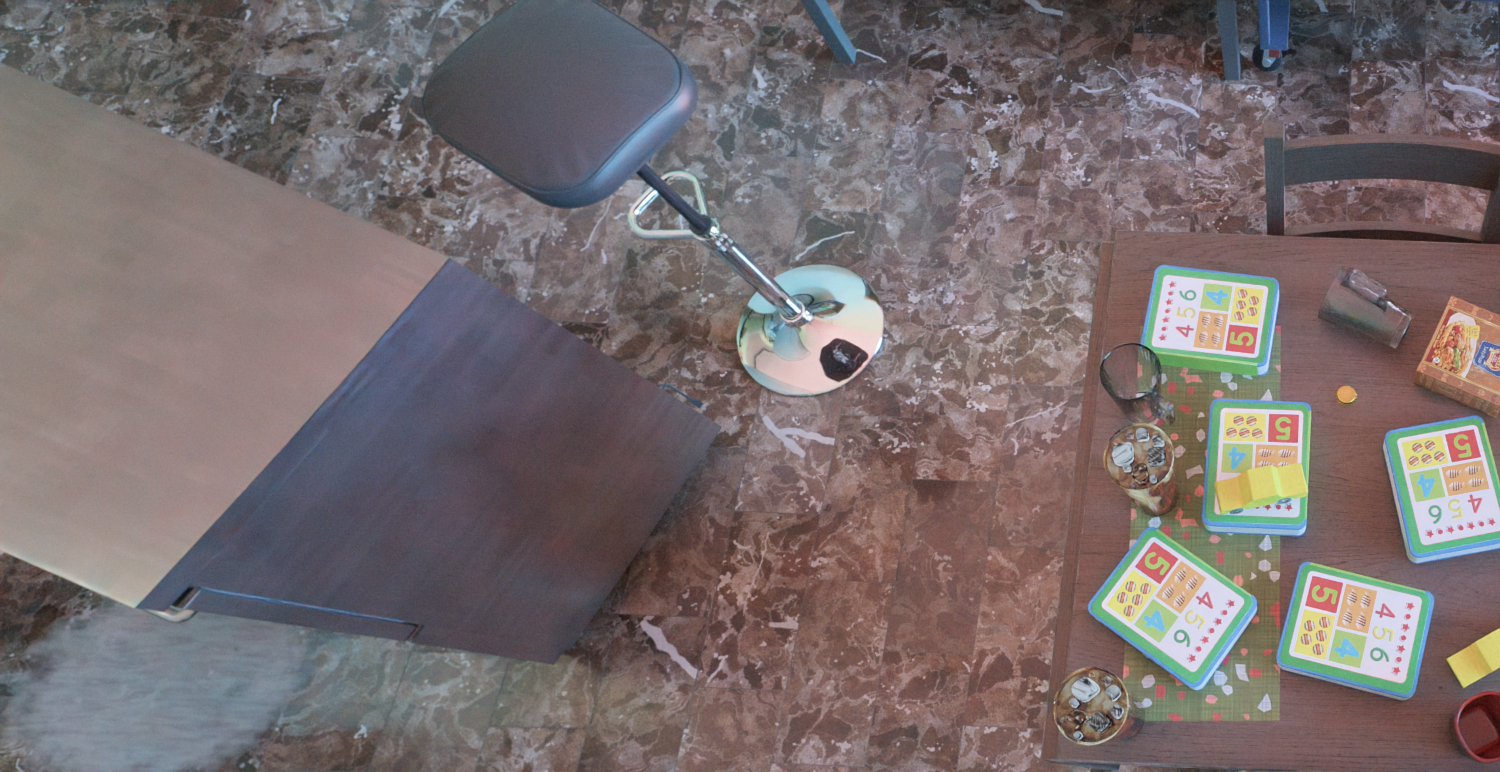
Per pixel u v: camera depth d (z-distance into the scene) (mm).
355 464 1356
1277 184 1271
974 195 2178
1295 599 1106
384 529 1425
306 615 1382
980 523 1952
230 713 1838
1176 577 1112
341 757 1815
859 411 2022
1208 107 2251
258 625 1886
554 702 1844
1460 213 2171
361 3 2303
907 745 1823
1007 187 2185
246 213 1368
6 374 1295
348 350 1311
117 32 2265
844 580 1916
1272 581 1147
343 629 1433
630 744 1822
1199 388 1219
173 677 1857
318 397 1291
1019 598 1907
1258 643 1125
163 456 1266
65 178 1378
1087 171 2198
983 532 1947
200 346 1310
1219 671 1115
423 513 1465
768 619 1892
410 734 1827
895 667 1866
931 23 2316
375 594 1452
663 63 1393
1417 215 2168
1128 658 1119
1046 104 2251
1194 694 1108
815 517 1954
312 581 1370
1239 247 1281
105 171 1382
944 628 1889
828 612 1897
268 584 1325
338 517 1365
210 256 1348
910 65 2280
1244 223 2160
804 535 1943
